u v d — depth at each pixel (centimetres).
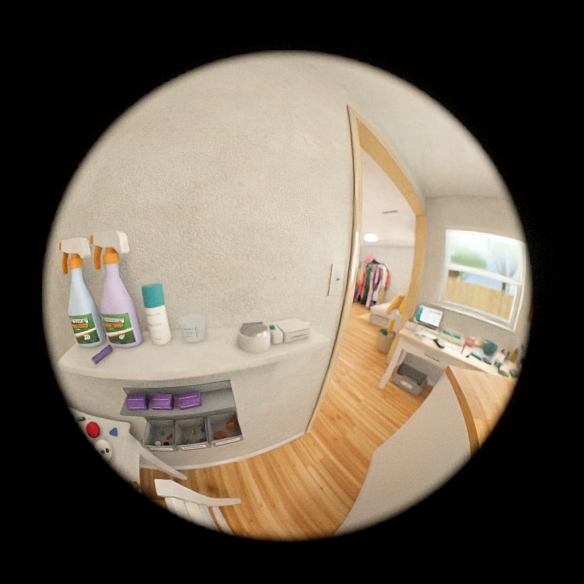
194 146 17.3
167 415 21.3
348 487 33.5
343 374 149.5
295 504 26.0
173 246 22.9
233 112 16.8
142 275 20.6
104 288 12.3
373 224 260.0
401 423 72.6
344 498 26.2
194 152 18.0
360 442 66.2
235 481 37.6
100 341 12.5
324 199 37.2
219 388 35.3
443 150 31.8
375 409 95.1
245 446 51.4
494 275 48.1
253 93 15.2
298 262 38.5
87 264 11.8
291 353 25.4
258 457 57.6
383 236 328.5
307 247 38.7
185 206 21.7
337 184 38.0
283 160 28.0
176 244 23.1
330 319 51.5
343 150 35.2
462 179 42.5
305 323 32.0
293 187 31.7
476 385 17.5
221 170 22.6
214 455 42.8
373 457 49.8
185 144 16.1
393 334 184.5
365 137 43.9
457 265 85.7
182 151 16.5
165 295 24.2
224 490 29.6
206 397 31.2
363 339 237.0
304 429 75.9
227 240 28.3
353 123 31.6
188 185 20.4
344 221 43.3
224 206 25.7
